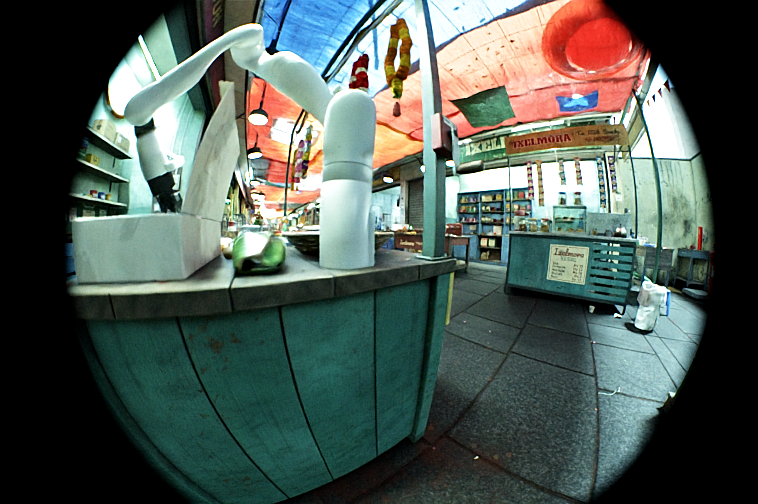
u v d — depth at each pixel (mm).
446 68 1462
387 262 368
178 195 271
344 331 286
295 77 253
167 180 243
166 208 285
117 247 80
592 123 1678
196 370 135
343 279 256
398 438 427
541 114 1857
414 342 407
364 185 293
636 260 1839
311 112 317
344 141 269
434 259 401
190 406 115
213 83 897
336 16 805
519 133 2868
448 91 1857
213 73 803
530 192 1937
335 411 279
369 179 304
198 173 166
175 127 1126
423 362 444
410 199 5727
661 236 657
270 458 180
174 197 260
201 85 893
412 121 2669
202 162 168
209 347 152
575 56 623
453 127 389
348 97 258
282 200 9936
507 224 4434
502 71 1300
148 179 197
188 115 1204
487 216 4885
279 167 4567
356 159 278
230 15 440
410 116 2526
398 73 548
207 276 181
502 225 4549
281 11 634
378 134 3195
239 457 142
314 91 288
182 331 130
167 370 105
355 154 276
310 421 244
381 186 6598
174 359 116
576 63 690
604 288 1229
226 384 160
